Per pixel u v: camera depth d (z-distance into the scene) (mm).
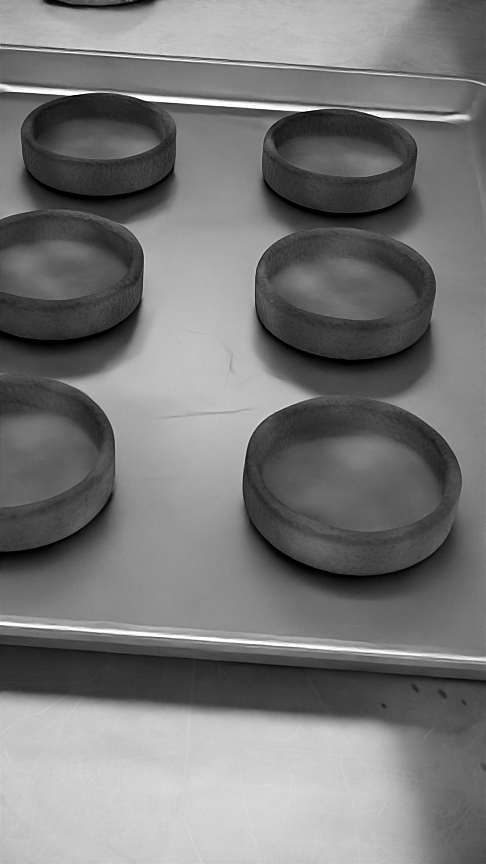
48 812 396
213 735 422
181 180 699
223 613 459
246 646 420
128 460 520
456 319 609
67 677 437
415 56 848
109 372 564
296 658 431
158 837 392
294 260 624
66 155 699
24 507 464
